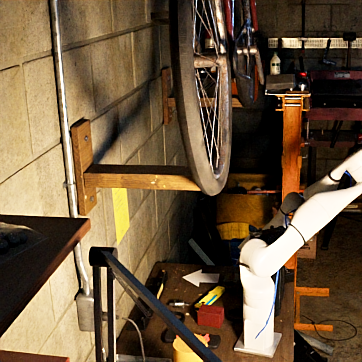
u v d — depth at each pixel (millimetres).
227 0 1315
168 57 2425
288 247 1591
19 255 765
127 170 1405
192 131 1052
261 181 4181
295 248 1607
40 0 1170
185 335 612
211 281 2109
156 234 2299
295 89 2760
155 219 2267
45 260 749
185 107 1025
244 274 1652
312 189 1826
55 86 1268
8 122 1056
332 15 4204
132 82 1886
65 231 839
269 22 4300
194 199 3219
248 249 1612
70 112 1361
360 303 3406
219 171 1351
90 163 1449
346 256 4013
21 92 1104
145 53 2043
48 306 1256
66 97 1333
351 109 3935
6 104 1046
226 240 3755
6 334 1062
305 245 3985
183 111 1031
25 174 1133
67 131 1296
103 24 1578
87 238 1503
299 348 2779
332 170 1749
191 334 614
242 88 2062
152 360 1634
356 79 4034
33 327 1180
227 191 4242
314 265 3904
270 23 4301
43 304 1229
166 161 2442
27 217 896
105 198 1641
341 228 4480
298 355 2741
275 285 1643
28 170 1146
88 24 1460
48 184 1246
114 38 1682
